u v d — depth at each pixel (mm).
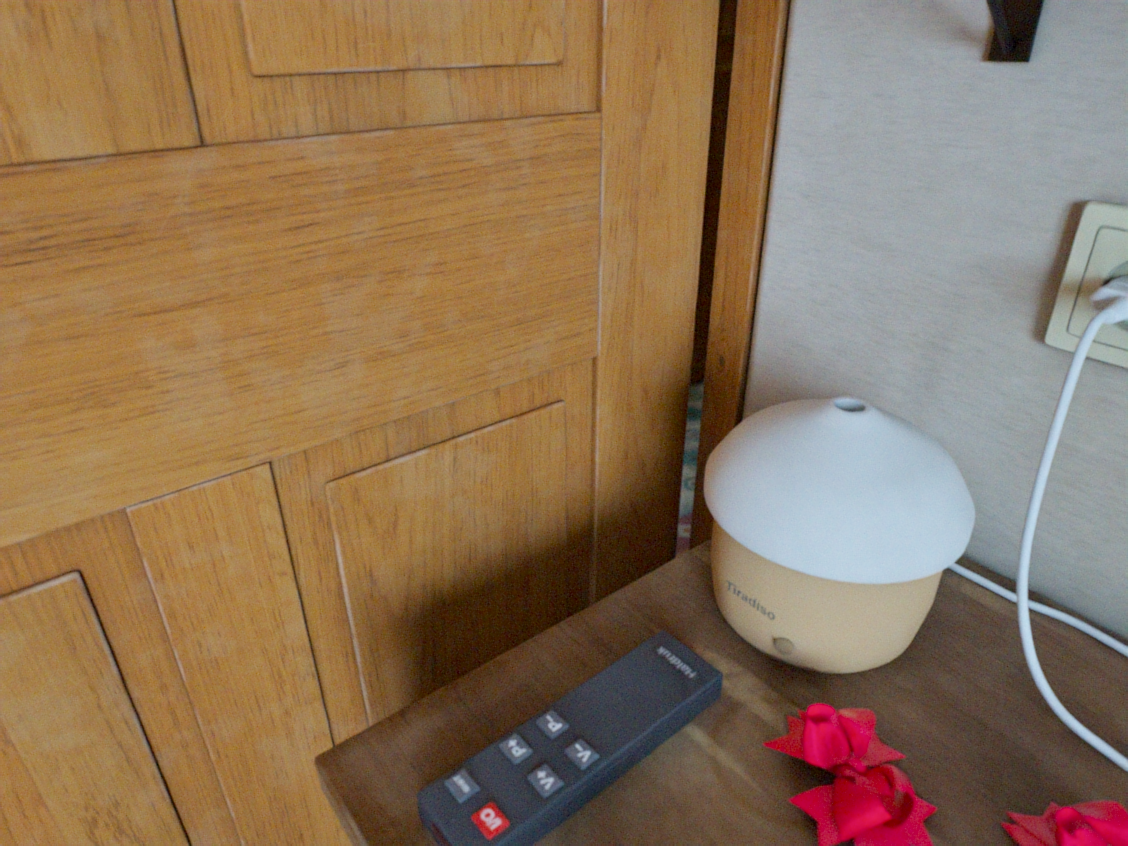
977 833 329
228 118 369
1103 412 417
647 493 690
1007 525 481
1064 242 408
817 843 326
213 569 446
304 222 404
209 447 417
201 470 419
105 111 330
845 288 526
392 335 464
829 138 502
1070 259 400
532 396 566
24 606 387
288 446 447
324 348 439
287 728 526
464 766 341
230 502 437
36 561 388
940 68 433
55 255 338
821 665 406
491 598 612
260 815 540
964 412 483
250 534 453
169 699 467
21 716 406
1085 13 369
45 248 335
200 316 388
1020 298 435
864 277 512
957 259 458
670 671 391
